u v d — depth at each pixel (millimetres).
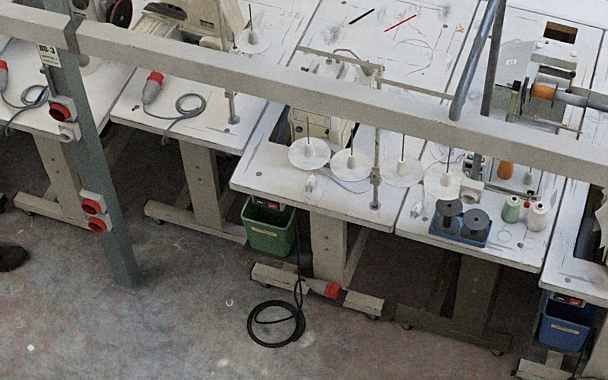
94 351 4201
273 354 4170
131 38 2323
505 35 4087
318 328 4233
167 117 3866
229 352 4181
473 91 3916
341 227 3762
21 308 4332
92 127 3587
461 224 3557
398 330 4214
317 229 3829
